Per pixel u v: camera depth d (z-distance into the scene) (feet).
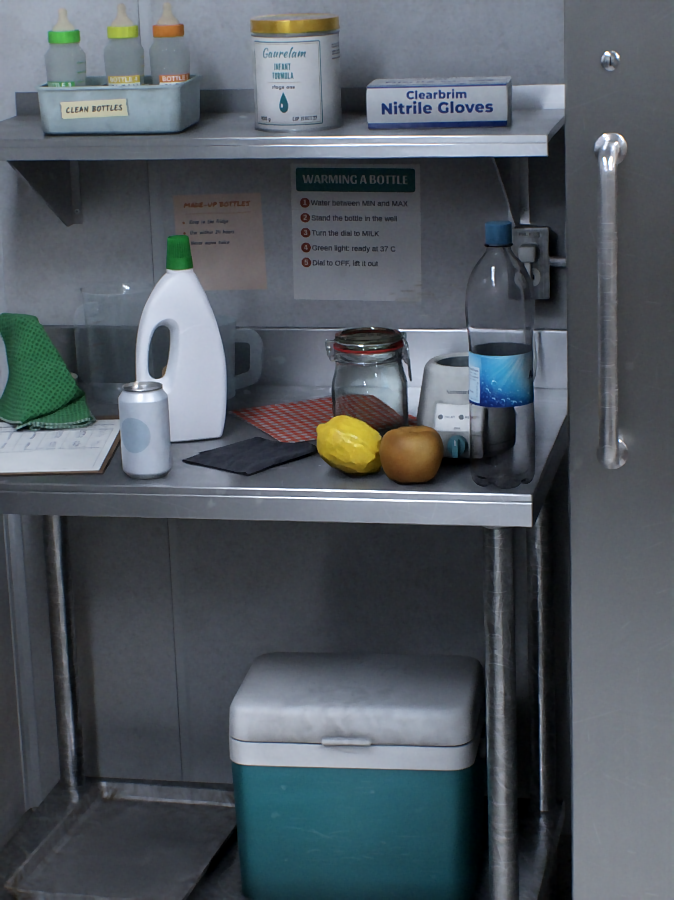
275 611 12.053
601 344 8.583
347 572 11.913
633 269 8.673
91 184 11.640
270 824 10.680
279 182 11.439
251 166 11.446
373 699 10.586
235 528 11.975
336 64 10.553
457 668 10.943
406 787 10.522
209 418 10.581
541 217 11.218
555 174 11.149
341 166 11.350
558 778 11.977
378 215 11.377
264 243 11.538
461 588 11.809
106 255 11.724
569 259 8.713
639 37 8.443
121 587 12.196
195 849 11.380
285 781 10.605
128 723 12.399
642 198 8.596
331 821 10.628
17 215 11.764
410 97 10.443
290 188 11.436
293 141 10.345
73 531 12.167
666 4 8.392
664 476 8.860
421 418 10.130
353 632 11.994
